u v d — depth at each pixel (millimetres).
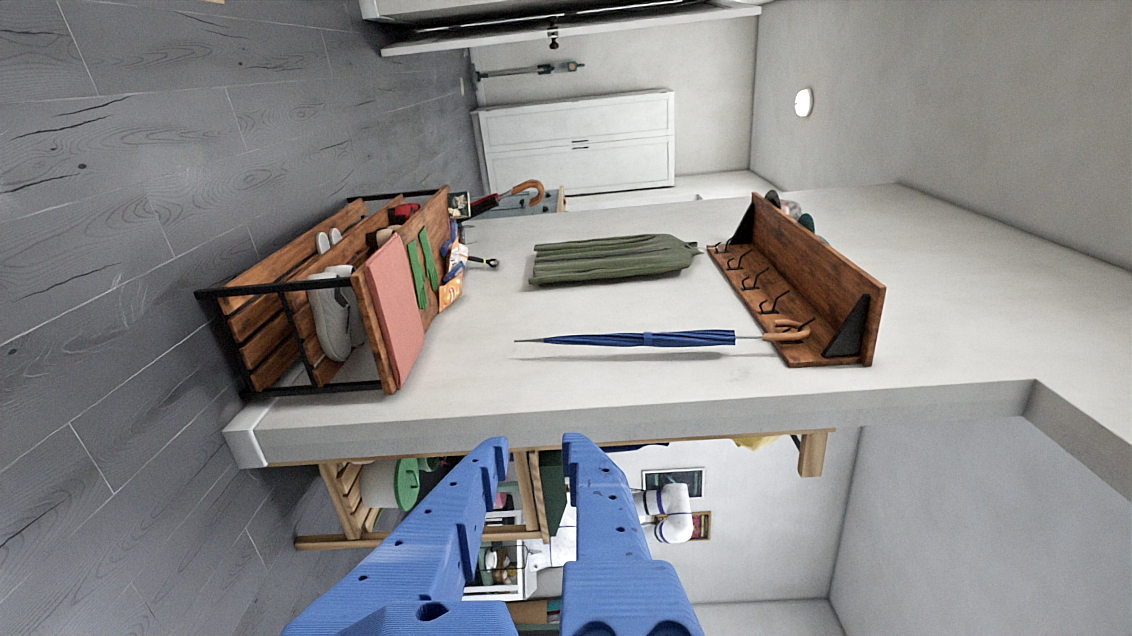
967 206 2510
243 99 1644
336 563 1982
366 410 1474
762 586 4463
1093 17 1834
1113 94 1786
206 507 1363
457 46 2797
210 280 1441
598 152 5215
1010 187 2248
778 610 4454
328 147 2174
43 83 1030
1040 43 2050
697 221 2755
